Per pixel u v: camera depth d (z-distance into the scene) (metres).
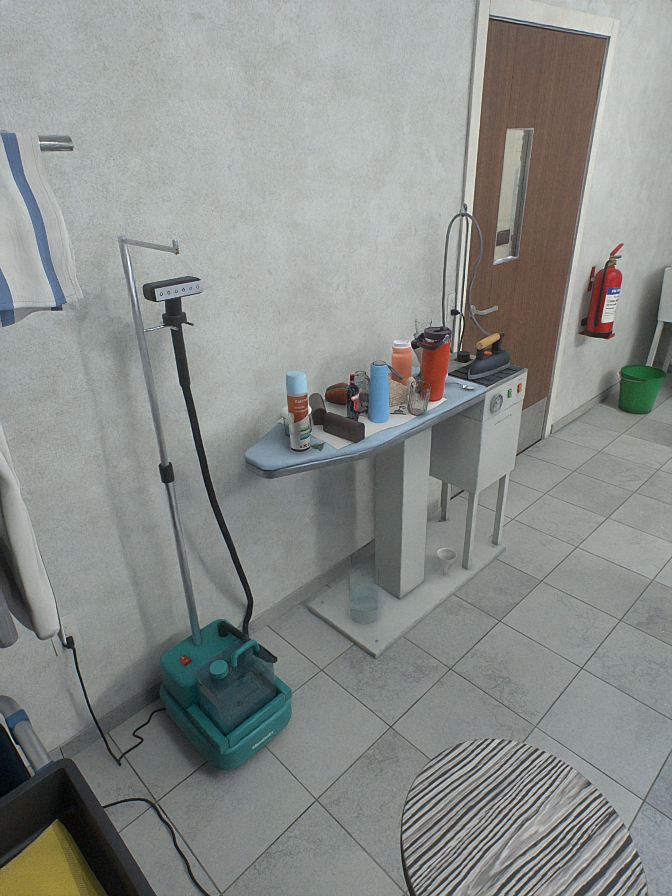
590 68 2.718
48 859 0.683
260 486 2.072
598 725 1.898
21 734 0.862
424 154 2.128
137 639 1.899
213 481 1.912
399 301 2.289
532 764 0.943
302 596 2.430
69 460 1.546
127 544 1.756
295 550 2.322
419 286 2.347
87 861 0.690
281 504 2.179
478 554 2.637
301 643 2.235
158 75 1.404
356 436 1.727
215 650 1.863
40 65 1.237
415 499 2.225
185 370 1.528
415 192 2.158
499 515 2.619
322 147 1.801
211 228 1.623
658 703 1.966
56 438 1.503
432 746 1.844
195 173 1.542
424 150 2.122
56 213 1.044
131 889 0.623
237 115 1.575
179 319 1.452
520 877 0.803
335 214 1.921
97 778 1.788
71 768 0.710
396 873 1.535
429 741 1.860
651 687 2.023
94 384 1.528
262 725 1.759
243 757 1.729
